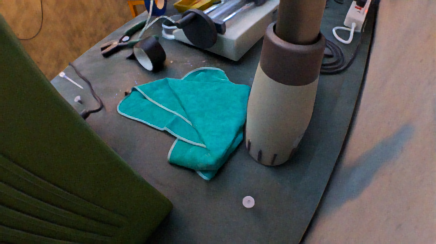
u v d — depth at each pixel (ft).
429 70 0.402
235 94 1.162
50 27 4.027
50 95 0.256
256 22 1.373
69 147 0.318
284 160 0.942
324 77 1.333
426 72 0.419
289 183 0.942
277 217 0.856
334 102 1.204
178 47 1.615
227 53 1.381
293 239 0.794
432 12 0.440
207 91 1.218
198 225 0.856
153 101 1.264
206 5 1.915
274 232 0.819
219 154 0.911
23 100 0.214
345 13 1.910
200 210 0.896
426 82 0.405
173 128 1.122
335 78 1.325
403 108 0.515
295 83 0.559
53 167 0.299
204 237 0.825
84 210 0.405
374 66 1.225
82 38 5.021
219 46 1.374
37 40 3.870
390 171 0.439
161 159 1.054
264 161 0.946
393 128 0.539
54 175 0.305
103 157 0.406
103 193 0.445
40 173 0.276
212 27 1.170
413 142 0.380
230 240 0.813
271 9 1.484
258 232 0.825
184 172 1.007
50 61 4.462
